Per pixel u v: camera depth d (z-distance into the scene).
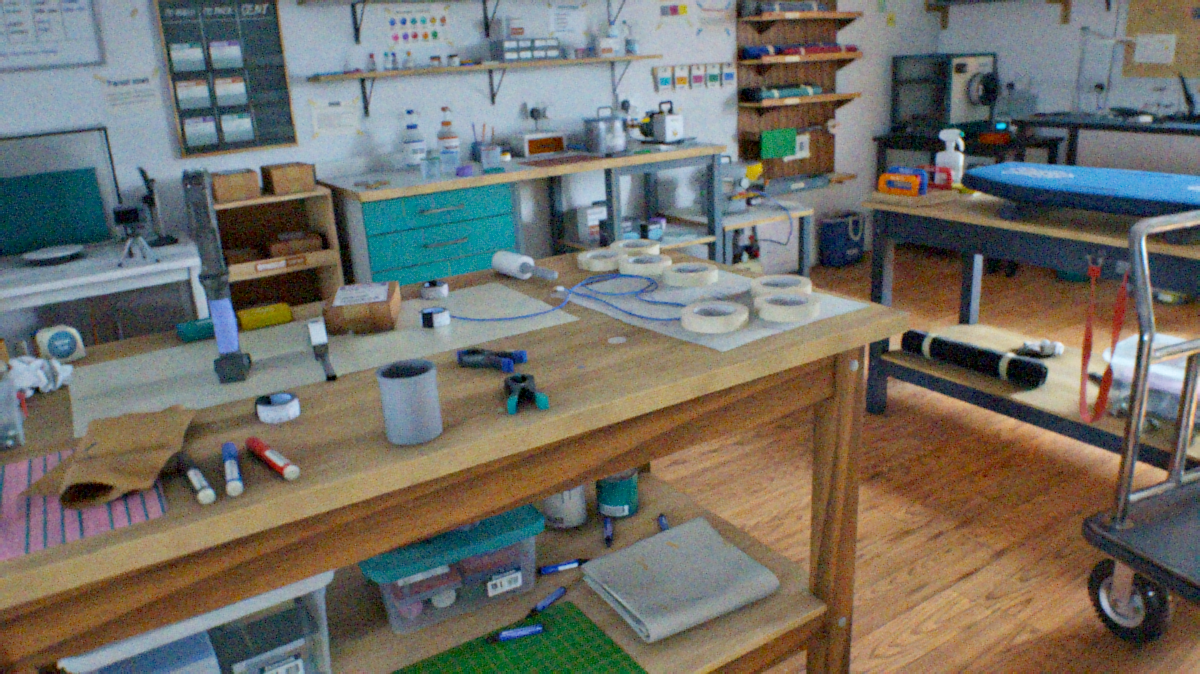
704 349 1.451
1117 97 4.789
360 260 3.443
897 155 5.740
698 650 1.648
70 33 3.138
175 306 3.575
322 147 3.747
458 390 1.332
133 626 1.025
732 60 4.824
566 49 4.135
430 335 1.607
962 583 2.204
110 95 3.263
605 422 1.261
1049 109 5.149
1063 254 2.482
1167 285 2.248
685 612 1.699
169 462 1.135
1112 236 2.339
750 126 4.987
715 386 1.362
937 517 2.520
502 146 4.162
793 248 5.330
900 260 5.473
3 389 1.369
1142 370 1.760
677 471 2.898
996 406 2.788
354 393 1.344
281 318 1.743
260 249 3.681
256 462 1.122
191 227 1.338
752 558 1.865
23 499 1.047
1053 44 5.036
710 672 1.615
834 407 1.625
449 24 3.917
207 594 1.066
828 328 1.520
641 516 2.143
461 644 1.702
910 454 2.915
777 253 5.265
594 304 1.743
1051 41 5.043
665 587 1.802
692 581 1.820
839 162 5.462
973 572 2.246
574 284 1.909
